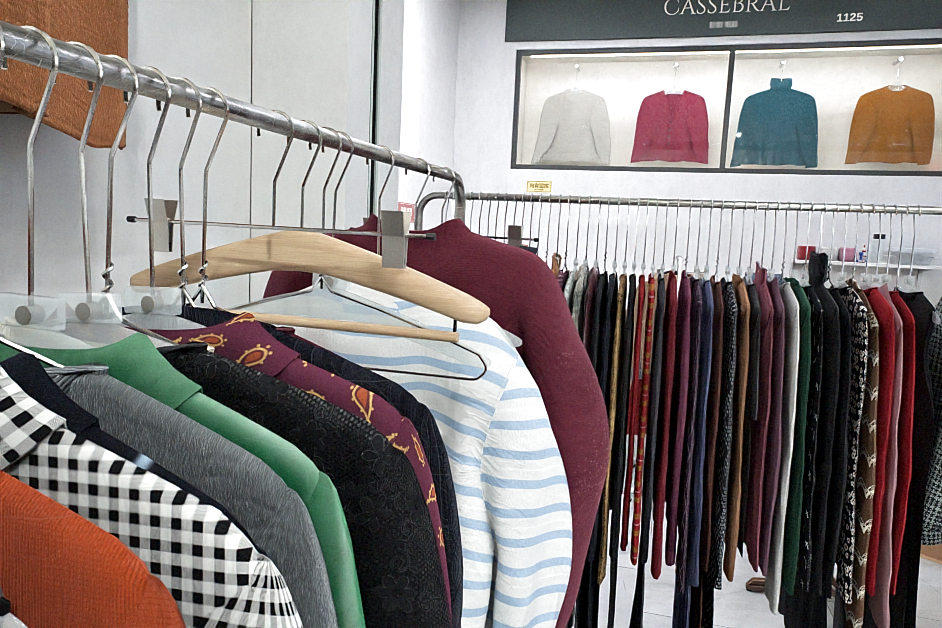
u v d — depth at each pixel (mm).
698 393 1681
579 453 995
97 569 264
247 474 368
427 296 701
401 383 917
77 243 1015
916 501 1511
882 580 1468
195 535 295
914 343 1459
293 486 401
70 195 998
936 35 4485
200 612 298
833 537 1486
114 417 386
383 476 423
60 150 977
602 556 1593
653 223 4990
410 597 419
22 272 933
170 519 298
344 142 803
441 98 4929
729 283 1652
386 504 422
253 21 1387
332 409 430
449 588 491
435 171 1108
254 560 293
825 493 1474
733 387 1651
